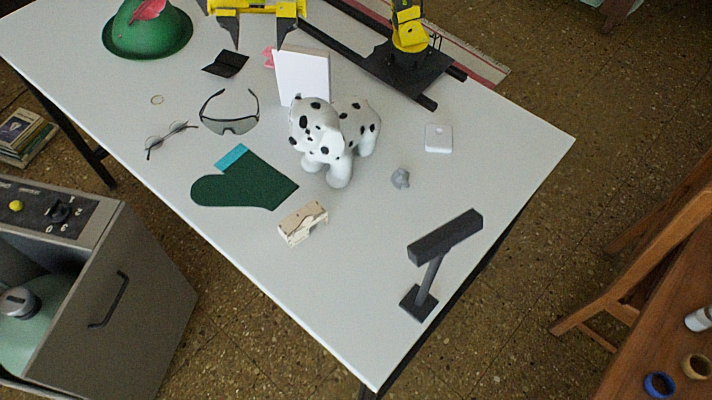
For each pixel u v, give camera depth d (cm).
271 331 176.1
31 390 127.8
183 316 166.7
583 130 225.9
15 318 123.6
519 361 172.0
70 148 216.4
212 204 109.2
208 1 92.3
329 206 109.7
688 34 259.9
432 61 127.9
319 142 93.0
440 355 172.6
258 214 108.3
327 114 91.4
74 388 114.4
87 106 123.6
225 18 91.6
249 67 131.5
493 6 270.0
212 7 92.8
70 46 134.3
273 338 174.8
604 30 258.1
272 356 171.6
